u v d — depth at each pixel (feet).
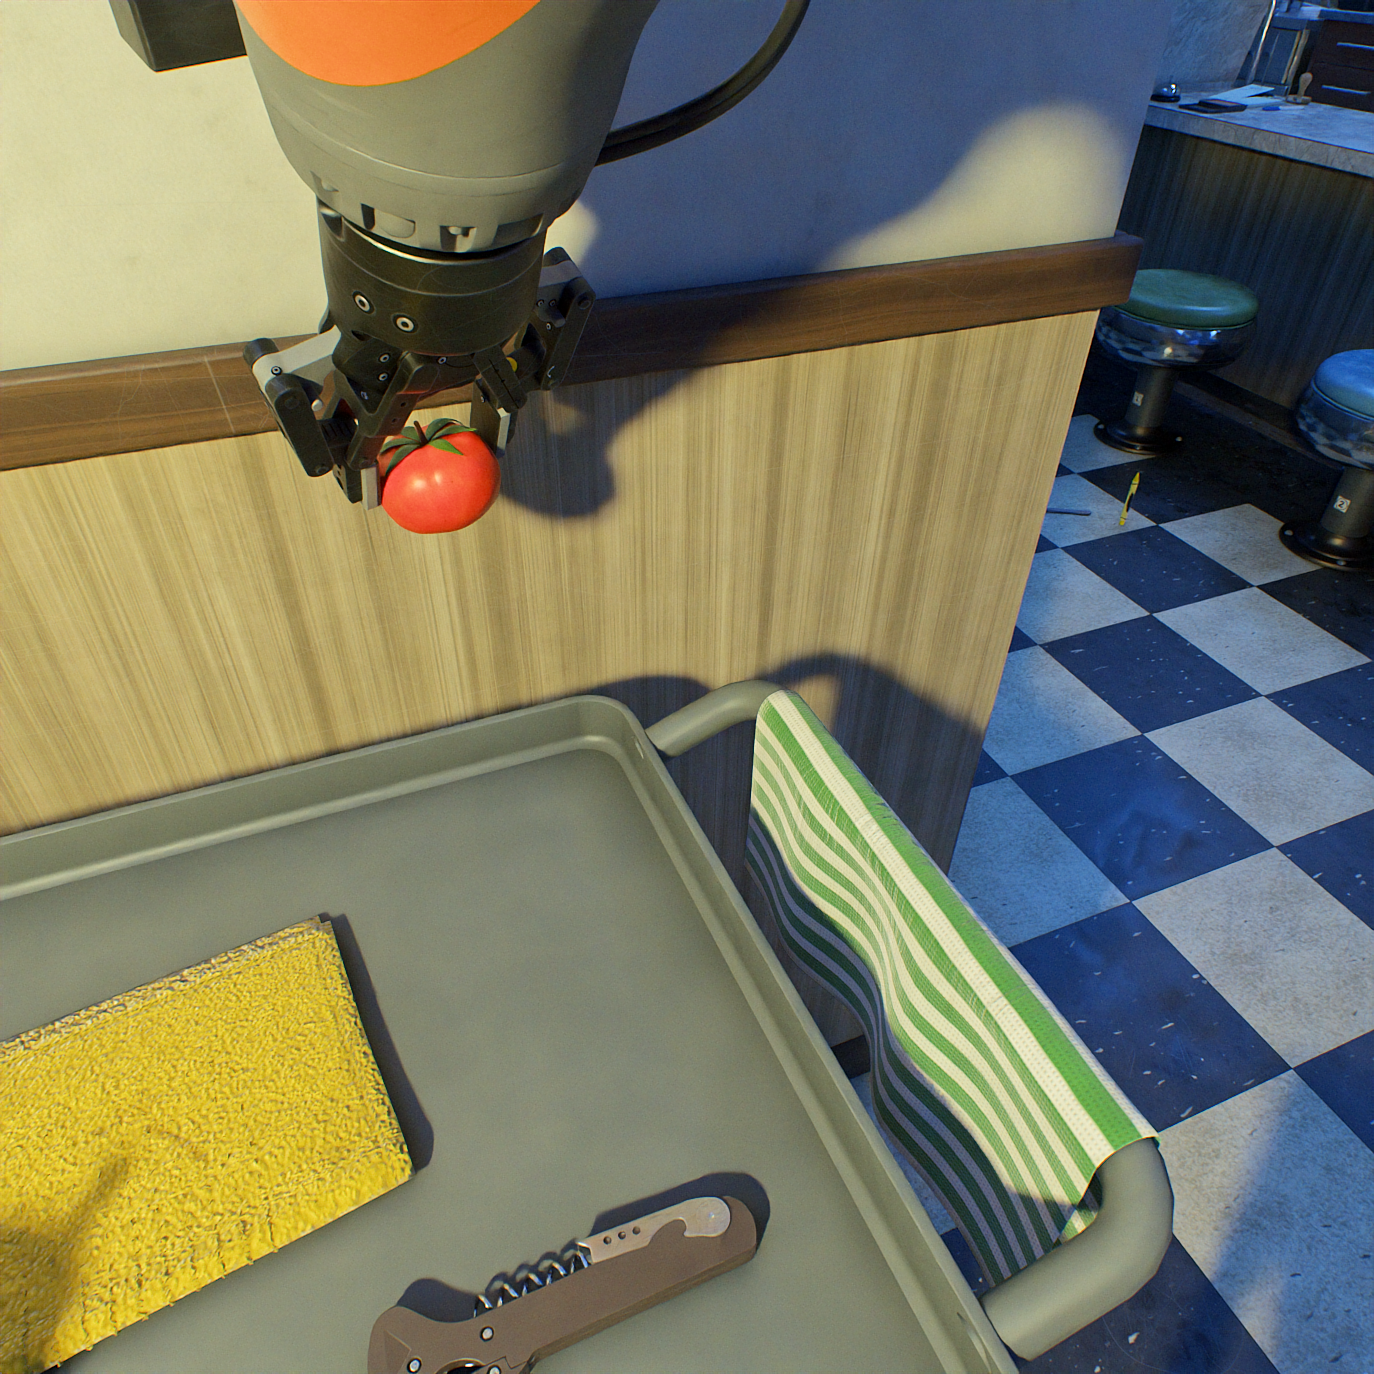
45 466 1.679
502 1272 1.253
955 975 1.417
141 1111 1.381
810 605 2.560
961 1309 1.138
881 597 2.644
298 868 1.769
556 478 2.065
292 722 2.163
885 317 2.096
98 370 1.592
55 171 1.464
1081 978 4.729
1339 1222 3.865
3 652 1.834
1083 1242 1.148
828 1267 1.261
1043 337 2.343
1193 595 7.342
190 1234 1.255
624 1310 1.188
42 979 1.584
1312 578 7.539
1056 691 6.439
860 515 2.447
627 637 2.387
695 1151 1.376
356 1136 1.349
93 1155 1.334
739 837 3.014
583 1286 1.201
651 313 1.892
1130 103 2.084
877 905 1.637
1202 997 4.652
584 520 2.150
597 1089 1.446
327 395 1.749
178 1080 1.416
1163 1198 1.155
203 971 1.556
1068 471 8.915
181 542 1.842
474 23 0.705
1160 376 8.970
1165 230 10.151
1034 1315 1.112
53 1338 1.157
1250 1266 3.738
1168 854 5.348
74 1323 1.171
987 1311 1.130
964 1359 1.163
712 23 1.688
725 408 2.123
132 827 1.746
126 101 1.449
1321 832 5.483
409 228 0.931
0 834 2.049
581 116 0.854
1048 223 2.178
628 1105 1.427
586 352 1.887
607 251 1.844
